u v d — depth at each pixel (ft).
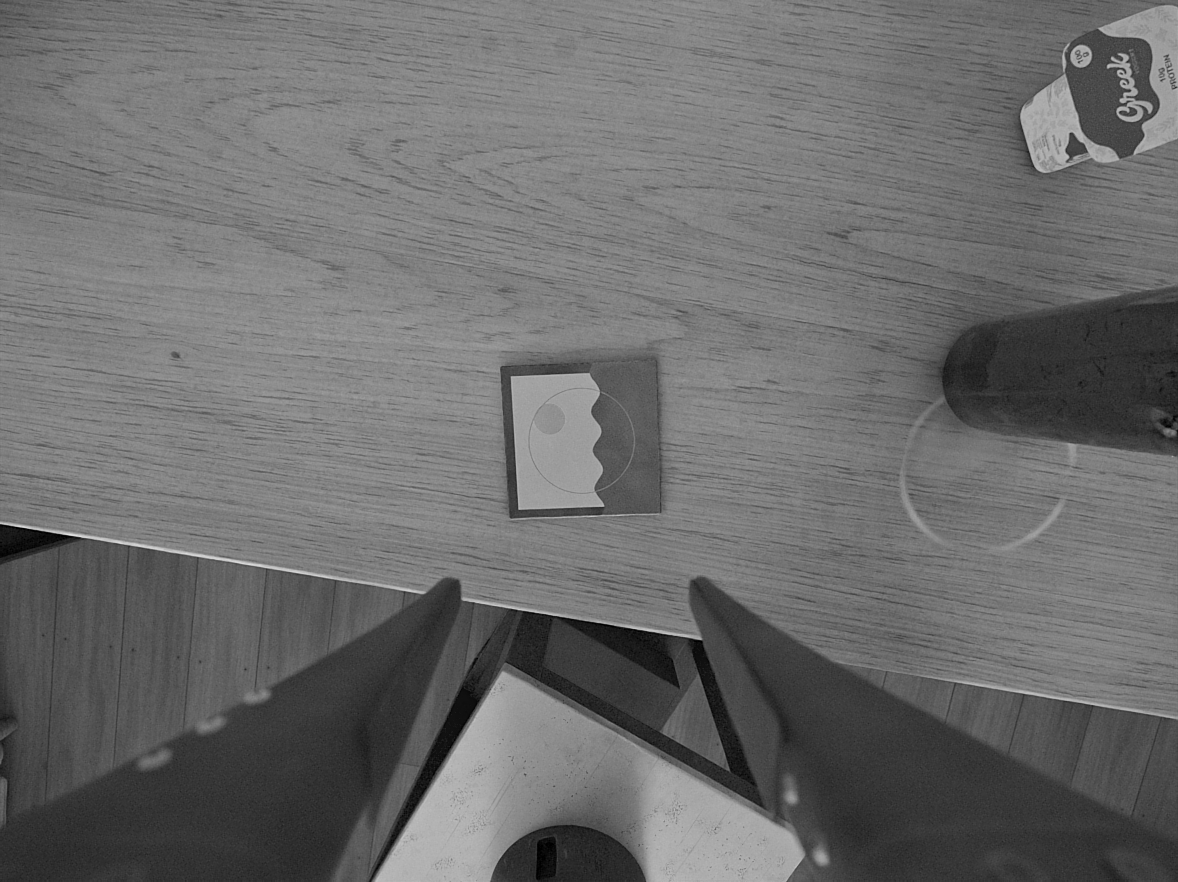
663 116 1.135
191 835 0.195
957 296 1.165
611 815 1.870
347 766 0.250
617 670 2.992
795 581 1.241
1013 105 1.121
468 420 1.213
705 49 1.119
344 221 1.170
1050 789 0.221
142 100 1.150
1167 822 4.163
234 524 1.249
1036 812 0.208
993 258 1.155
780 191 1.148
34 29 1.138
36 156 1.166
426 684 0.362
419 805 1.888
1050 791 0.220
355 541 1.248
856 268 1.162
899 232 1.153
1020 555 1.225
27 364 1.216
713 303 1.176
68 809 0.207
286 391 1.213
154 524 1.252
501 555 1.246
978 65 1.114
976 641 1.249
